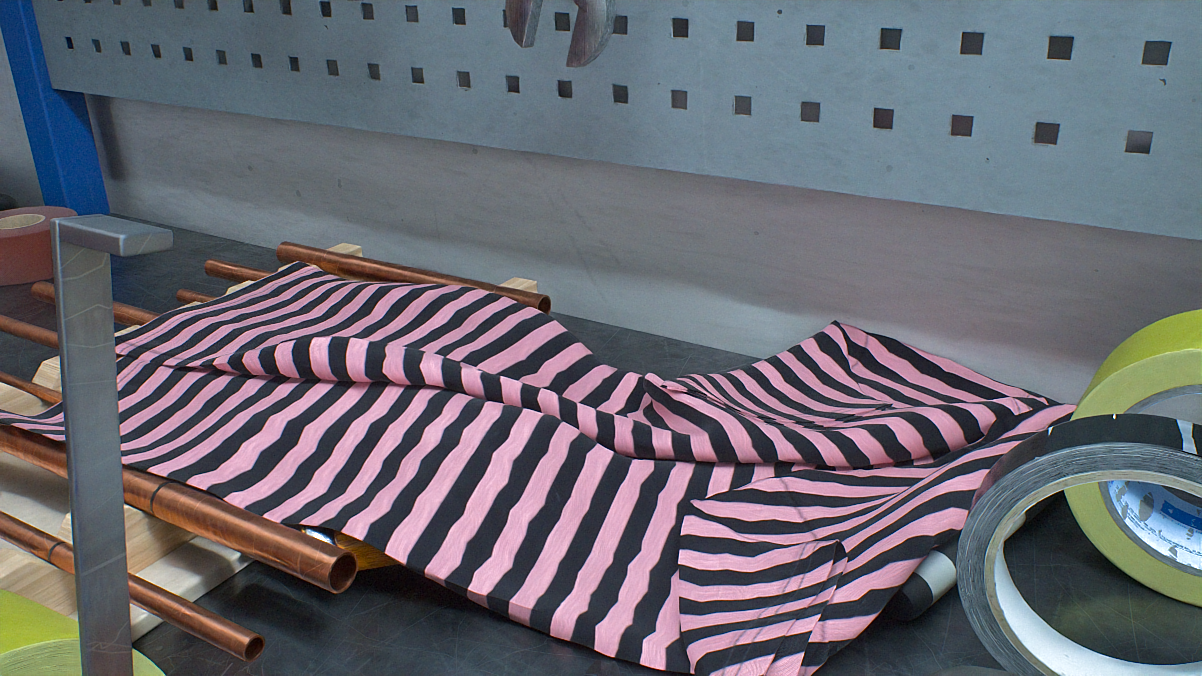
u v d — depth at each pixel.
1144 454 0.309
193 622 0.354
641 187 0.657
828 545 0.412
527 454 0.452
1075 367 0.550
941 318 0.580
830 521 0.453
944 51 0.477
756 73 0.531
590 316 0.718
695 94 0.554
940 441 0.497
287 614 0.413
